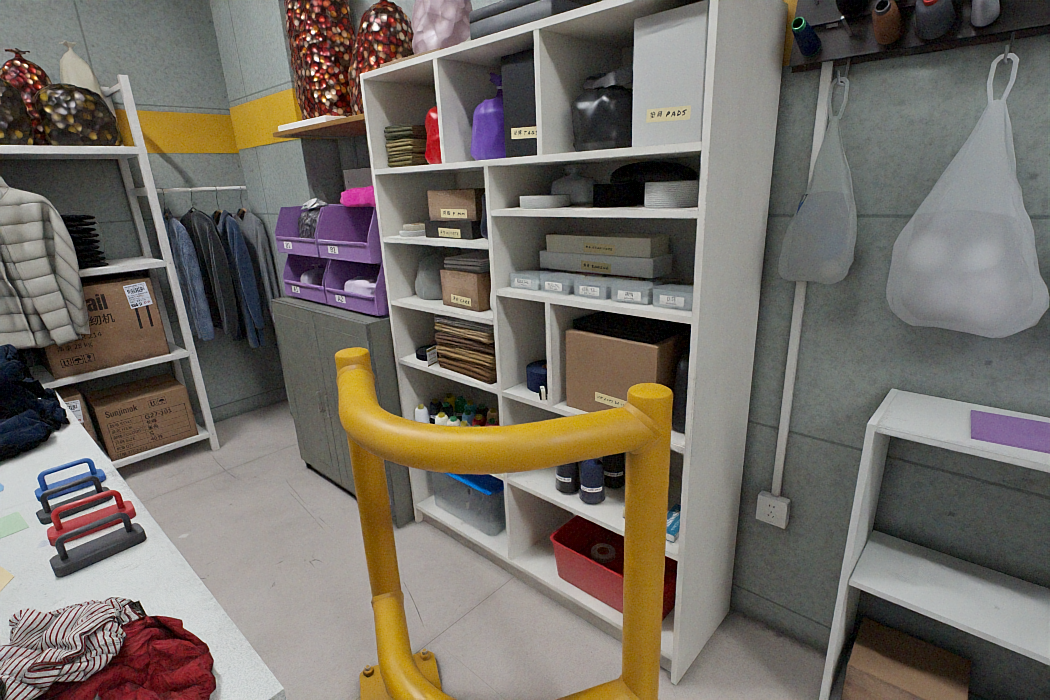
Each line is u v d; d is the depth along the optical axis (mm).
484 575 2085
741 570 1810
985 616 1183
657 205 1296
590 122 1355
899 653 1410
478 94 1733
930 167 1205
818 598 1651
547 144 1433
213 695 726
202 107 3218
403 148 1885
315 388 2557
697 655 1697
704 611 1668
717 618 1779
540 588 1980
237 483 2829
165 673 714
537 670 1671
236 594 2045
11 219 2309
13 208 2309
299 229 2558
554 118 1435
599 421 925
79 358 2671
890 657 1400
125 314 2778
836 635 1363
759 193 1373
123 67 2917
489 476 2193
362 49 2029
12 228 2317
